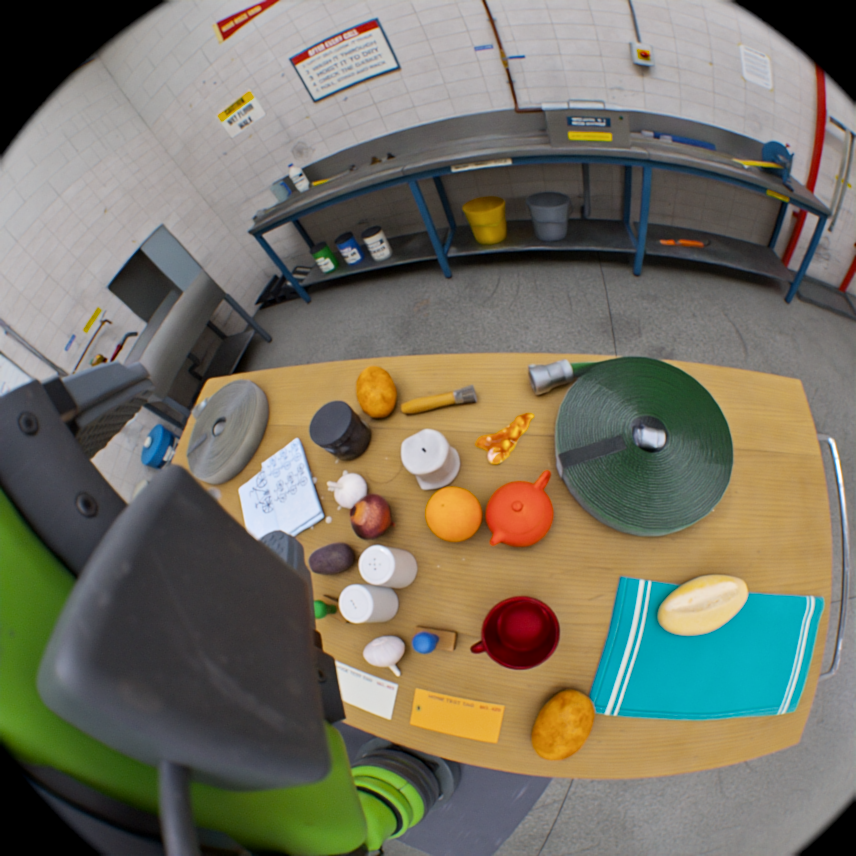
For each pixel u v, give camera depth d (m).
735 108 0.517
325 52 0.718
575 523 0.436
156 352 1.364
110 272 1.170
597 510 0.394
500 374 0.570
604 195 1.512
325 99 1.066
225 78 0.697
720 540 0.357
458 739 0.345
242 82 0.782
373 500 0.470
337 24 0.528
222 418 0.708
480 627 0.412
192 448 0.685
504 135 1.222
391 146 1.424
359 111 1.179
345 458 0.567
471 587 0.439
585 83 0.825
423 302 1.917
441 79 0.964
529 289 1.733
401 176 1.276
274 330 2.328
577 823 0.614
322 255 1.971
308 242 2.174
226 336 2.280
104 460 1.396
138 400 0.067
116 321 1.342
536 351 1.539
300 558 0.104
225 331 2.329
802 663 0.215
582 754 0.291
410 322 1.866
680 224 1.484
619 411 0.436
